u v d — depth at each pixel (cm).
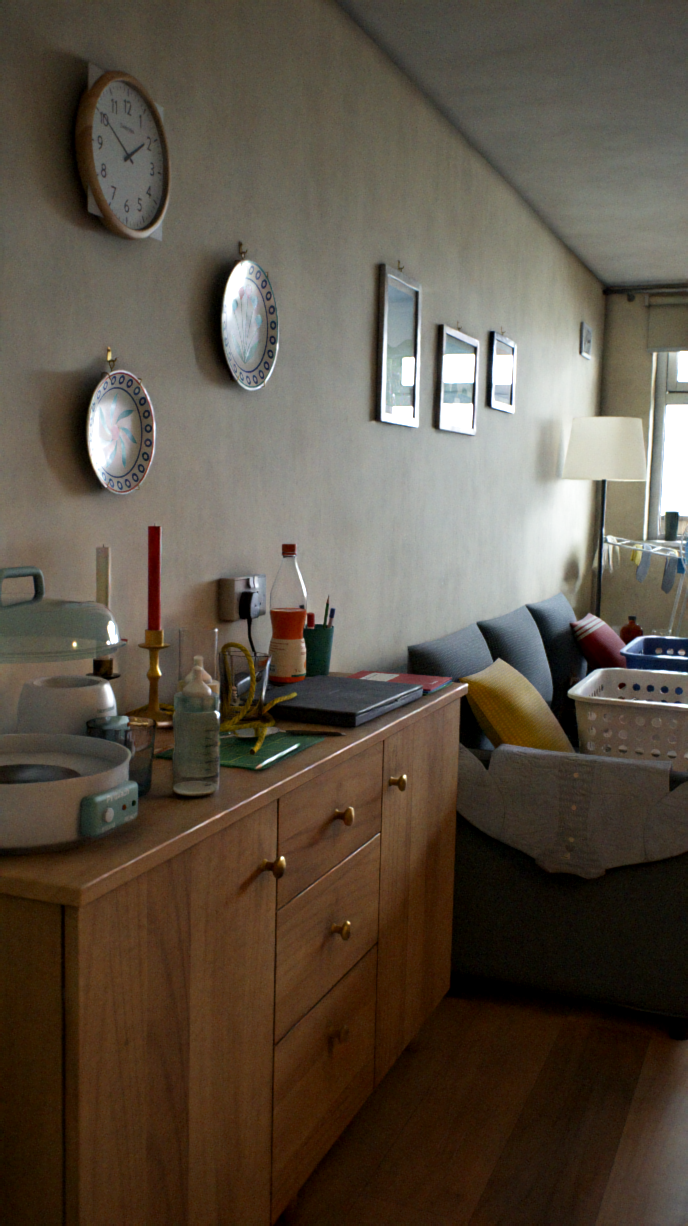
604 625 424.9
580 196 423.9
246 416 232.8
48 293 171.0
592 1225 189.9
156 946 130.8
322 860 175.9
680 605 606.1
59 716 152.5
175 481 208.5
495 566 426.9
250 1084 156.8
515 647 348.4
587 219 458.7
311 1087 177.7
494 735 280.0
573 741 365.4
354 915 190.6
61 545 177.9
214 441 221.1
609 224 466.3
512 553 450.2
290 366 250.6
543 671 366.7
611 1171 205.2
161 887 130.9
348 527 288.3
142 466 193.8
